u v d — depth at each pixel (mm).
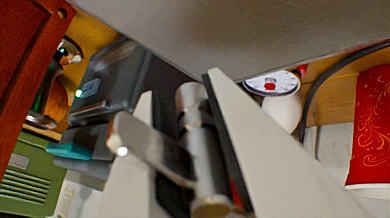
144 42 92
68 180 990
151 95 63
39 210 669
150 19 79
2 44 157
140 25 83
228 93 53
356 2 56
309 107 302
